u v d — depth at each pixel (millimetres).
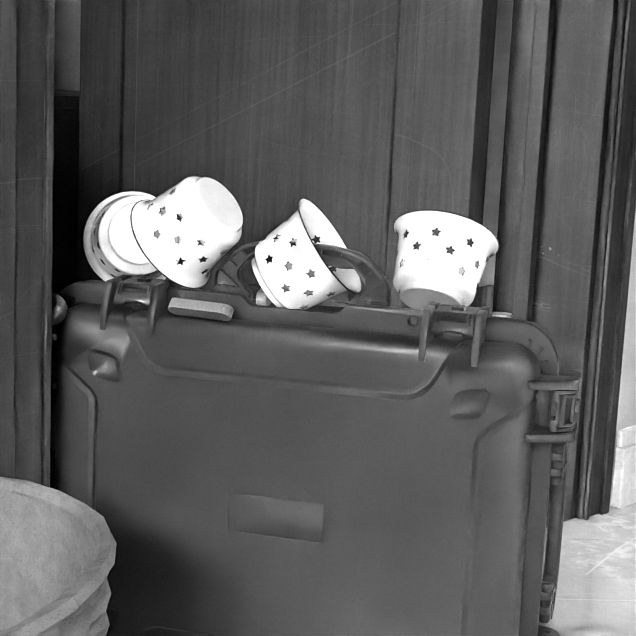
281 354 1313
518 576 1302
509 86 2003
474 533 1298
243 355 1323
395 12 2054
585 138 1915
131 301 1370
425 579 1313
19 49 1248
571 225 1945
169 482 1362
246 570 1358
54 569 1081
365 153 2121
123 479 1374
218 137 2324
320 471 1321
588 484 1985
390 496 1308
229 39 2283
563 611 1671
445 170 2023
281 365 1315
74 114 2661
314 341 1305
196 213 1328
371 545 1321
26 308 1297
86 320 1357
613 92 1887
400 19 2056
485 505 1289
